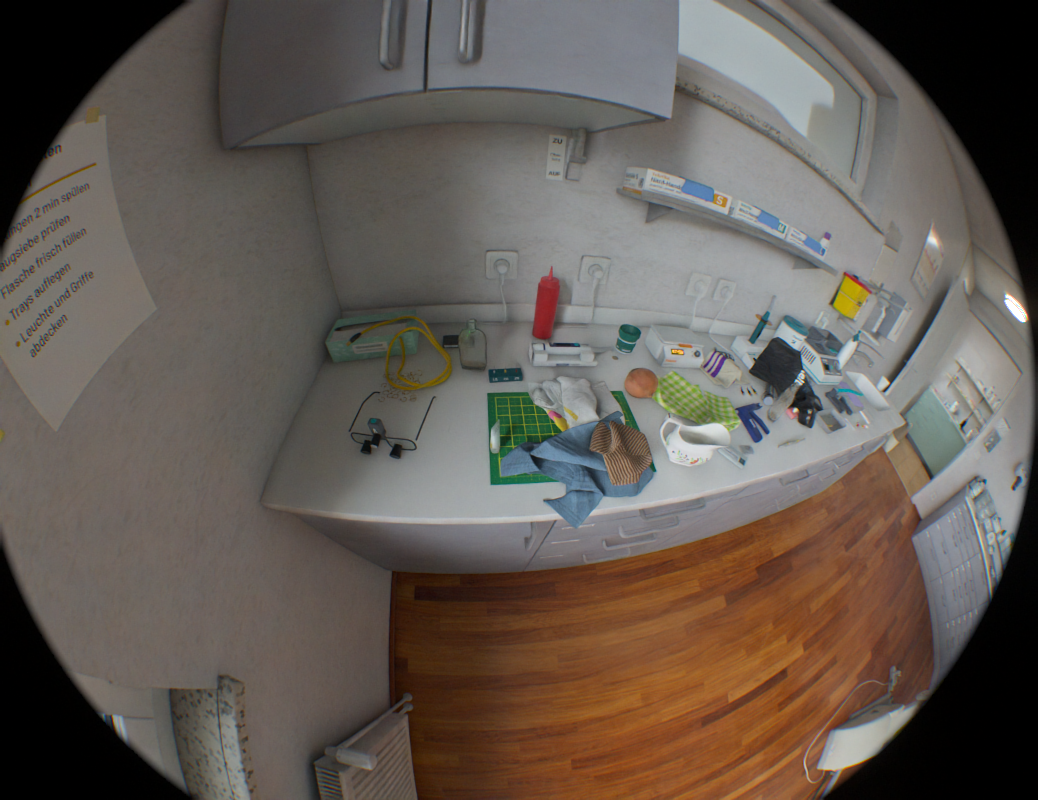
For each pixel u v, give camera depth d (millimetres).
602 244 673
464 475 475
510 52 164
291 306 511
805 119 299
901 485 1108
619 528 603
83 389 79
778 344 718
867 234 457
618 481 458
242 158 238
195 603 174
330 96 176
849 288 617
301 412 550
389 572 1009
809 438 541
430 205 575
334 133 335
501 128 444
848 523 1044
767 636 713
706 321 845
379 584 882
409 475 468
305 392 589
